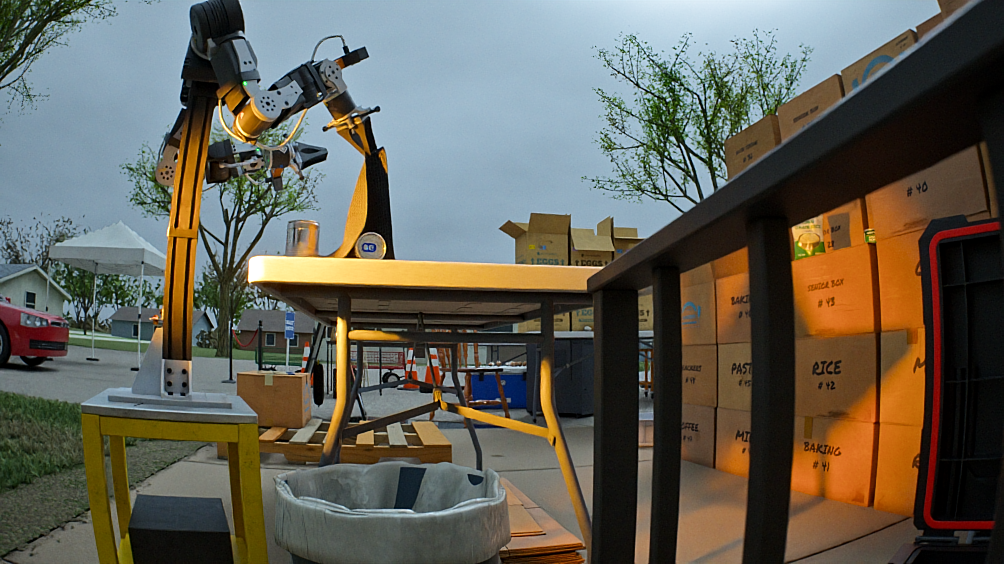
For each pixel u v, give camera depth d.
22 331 5.543
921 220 1.502
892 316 1.619
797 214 0.174
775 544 0.162
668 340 0.282
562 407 5.216
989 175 1.171
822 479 1.870
